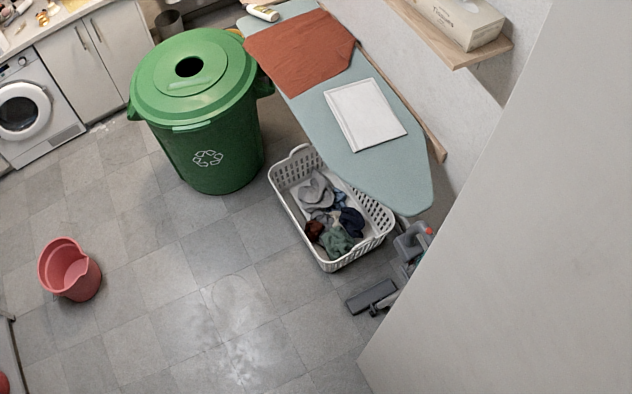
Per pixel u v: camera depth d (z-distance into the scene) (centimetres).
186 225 227.8
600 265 27.2
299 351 197.1
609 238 25.4
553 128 27.2
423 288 67.1
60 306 207.3
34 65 196.8
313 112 148.9
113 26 205.8
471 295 51.5
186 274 215.5
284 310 206.3
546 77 25.7
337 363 193.9
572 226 29.2
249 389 189.1
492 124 113.7
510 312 43.5
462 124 128.2
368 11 148.8
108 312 206.3
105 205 234.8
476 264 47.2
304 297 209.0
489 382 55.8
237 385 190.0
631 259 23.7
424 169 137.5
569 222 29.4
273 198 233.5
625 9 16.8
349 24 168.3
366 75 156.0
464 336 58.6
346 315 204.3
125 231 227.1
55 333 200.3
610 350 28.3
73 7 186.0
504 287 42.9
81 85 225.3
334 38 165.5
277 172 218.5
